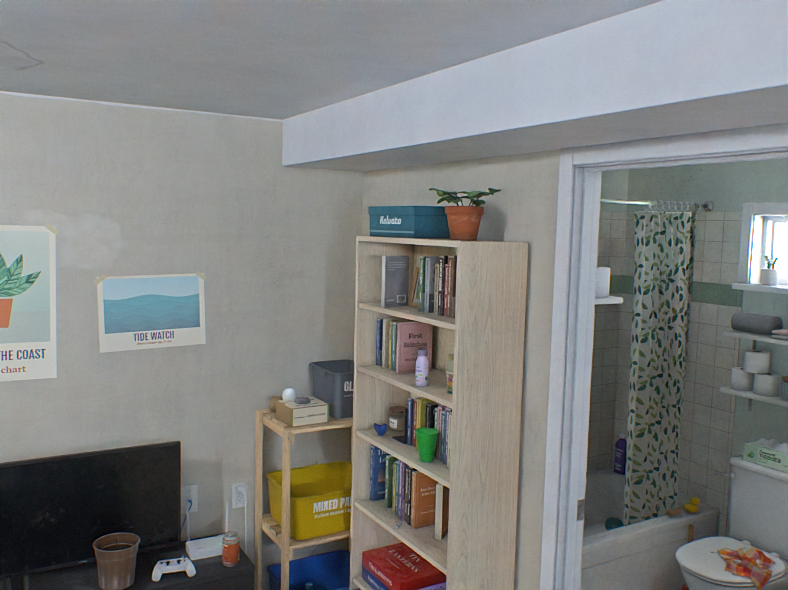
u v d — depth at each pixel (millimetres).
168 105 2815
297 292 3236
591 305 2243
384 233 2673
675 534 3579
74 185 2738
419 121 2168
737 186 3608
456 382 2237
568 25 1583
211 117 2971
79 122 2726
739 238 3598
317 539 2982
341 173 3289
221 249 3045
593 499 4191
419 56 1905
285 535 2894
